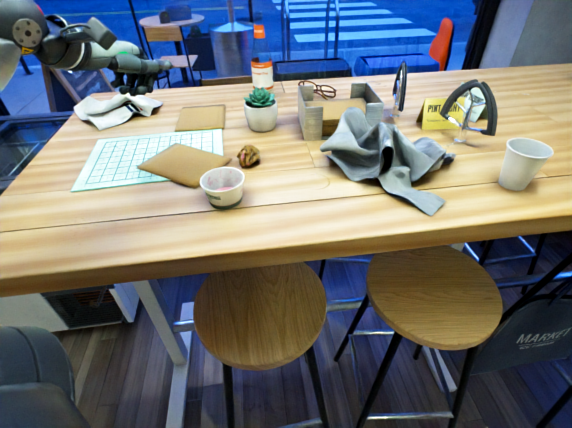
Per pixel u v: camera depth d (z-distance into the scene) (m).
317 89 0.998
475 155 0.744
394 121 0.884
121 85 0.579
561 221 0.597
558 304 0.864
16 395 0.163
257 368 0.714
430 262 0.911
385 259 0.922
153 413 1.316
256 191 0.652
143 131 0.861
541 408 1.309
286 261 0.561
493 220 0.577
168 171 0.703
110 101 0.904
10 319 1.412
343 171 0.702
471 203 0.614
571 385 1.118
